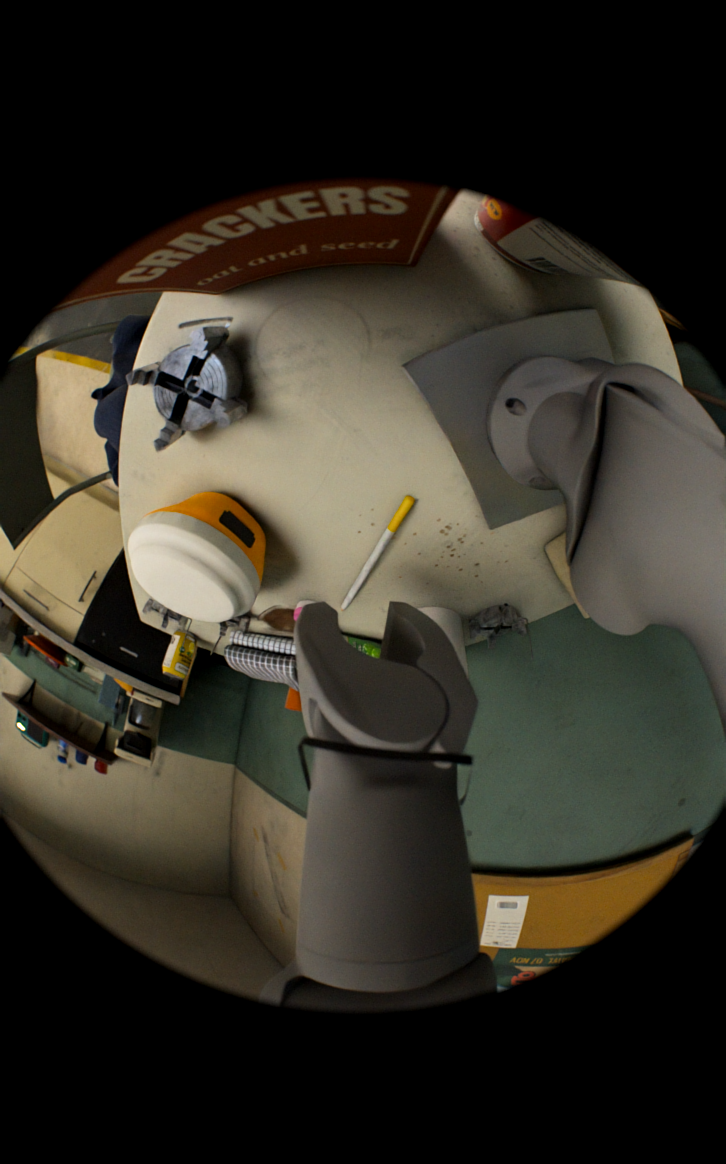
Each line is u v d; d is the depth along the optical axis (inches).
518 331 2.42
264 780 35.15
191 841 29.22
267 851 24.73
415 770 2.89
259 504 7.97
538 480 5.45
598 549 2.82
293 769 30.15
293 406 5.11
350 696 3.56
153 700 32.38
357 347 3.75
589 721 9.19
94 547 27.83
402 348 3.69
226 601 7.74
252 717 51.08
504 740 13.21
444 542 9.05
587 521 3.14
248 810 35.16
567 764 8.94
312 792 2.98
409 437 5.79
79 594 23.89
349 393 4.83
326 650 4.45
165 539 5.78
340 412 5.29
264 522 8.69
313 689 3.86
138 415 4.29
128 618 30.12
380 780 2.72
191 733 45.65
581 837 5.04
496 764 12.69
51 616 18.32
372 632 16.03
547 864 5.28
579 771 8.04
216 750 47.83
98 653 24.18
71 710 24.65
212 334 2.43
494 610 12.35
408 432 5.67
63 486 22.11
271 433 5.76
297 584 11.99
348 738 3.28
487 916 4.25
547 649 13.67
